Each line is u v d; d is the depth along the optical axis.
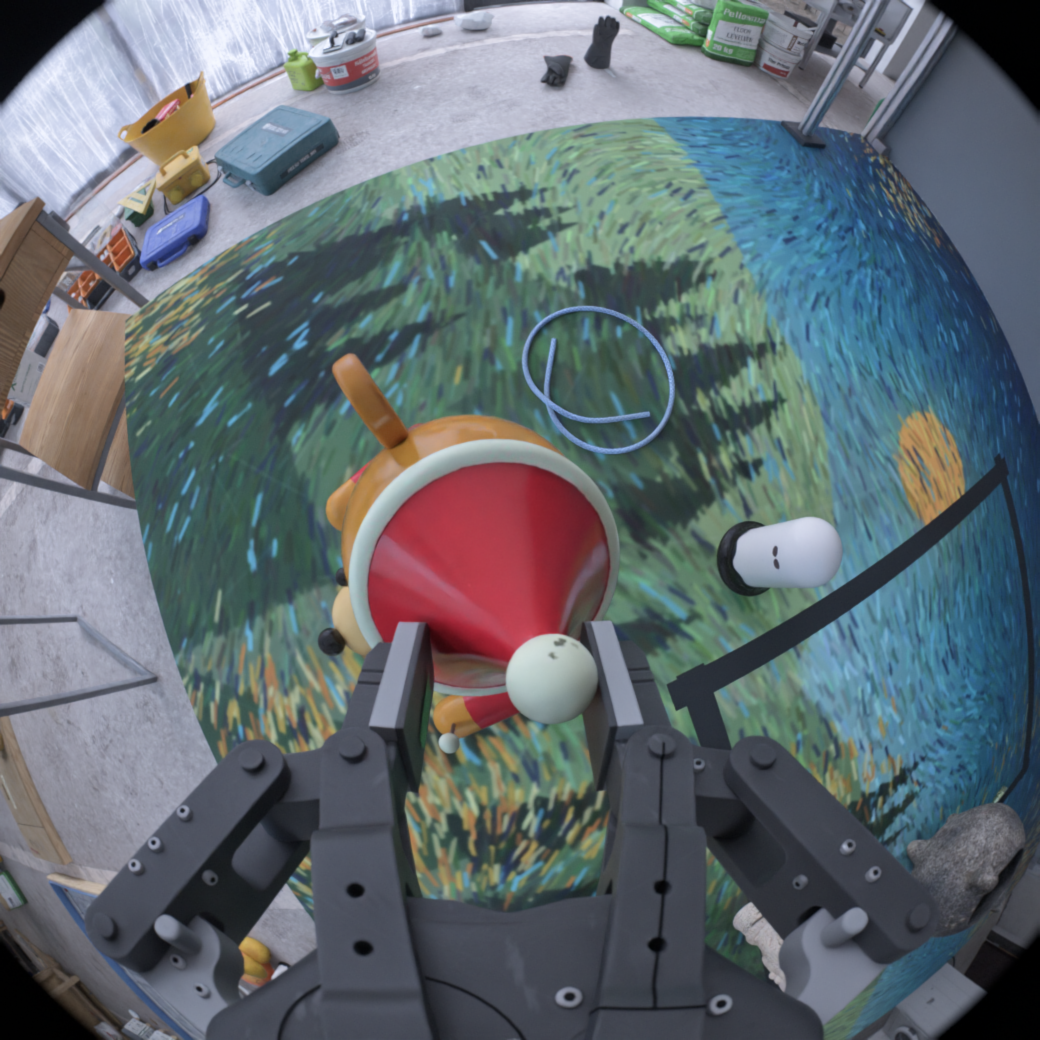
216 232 1.348
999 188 0.259
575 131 0.450
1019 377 0.424
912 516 0.397
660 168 0.443
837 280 0.428
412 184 0.438
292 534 0.395
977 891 0.173
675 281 0.422
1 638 1.162
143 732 1.145
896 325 0.423
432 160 0.443
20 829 0.939
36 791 1.066
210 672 0.380
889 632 0.384
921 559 0.392
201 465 0.402
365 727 0.085
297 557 0.393
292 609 0.388
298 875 0.356
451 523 0.116
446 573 0.113
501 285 0.421
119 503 0.890
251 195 1.367
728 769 0.071
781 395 0.410
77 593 1.195
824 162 0.457
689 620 0.387
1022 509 0.398
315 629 0.386
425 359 0.412
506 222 0.430
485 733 0.377
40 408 0.780
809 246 0.433
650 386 0.409
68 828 1.062
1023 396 0.420
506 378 0.410
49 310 1.346
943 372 0.418
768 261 0.428
